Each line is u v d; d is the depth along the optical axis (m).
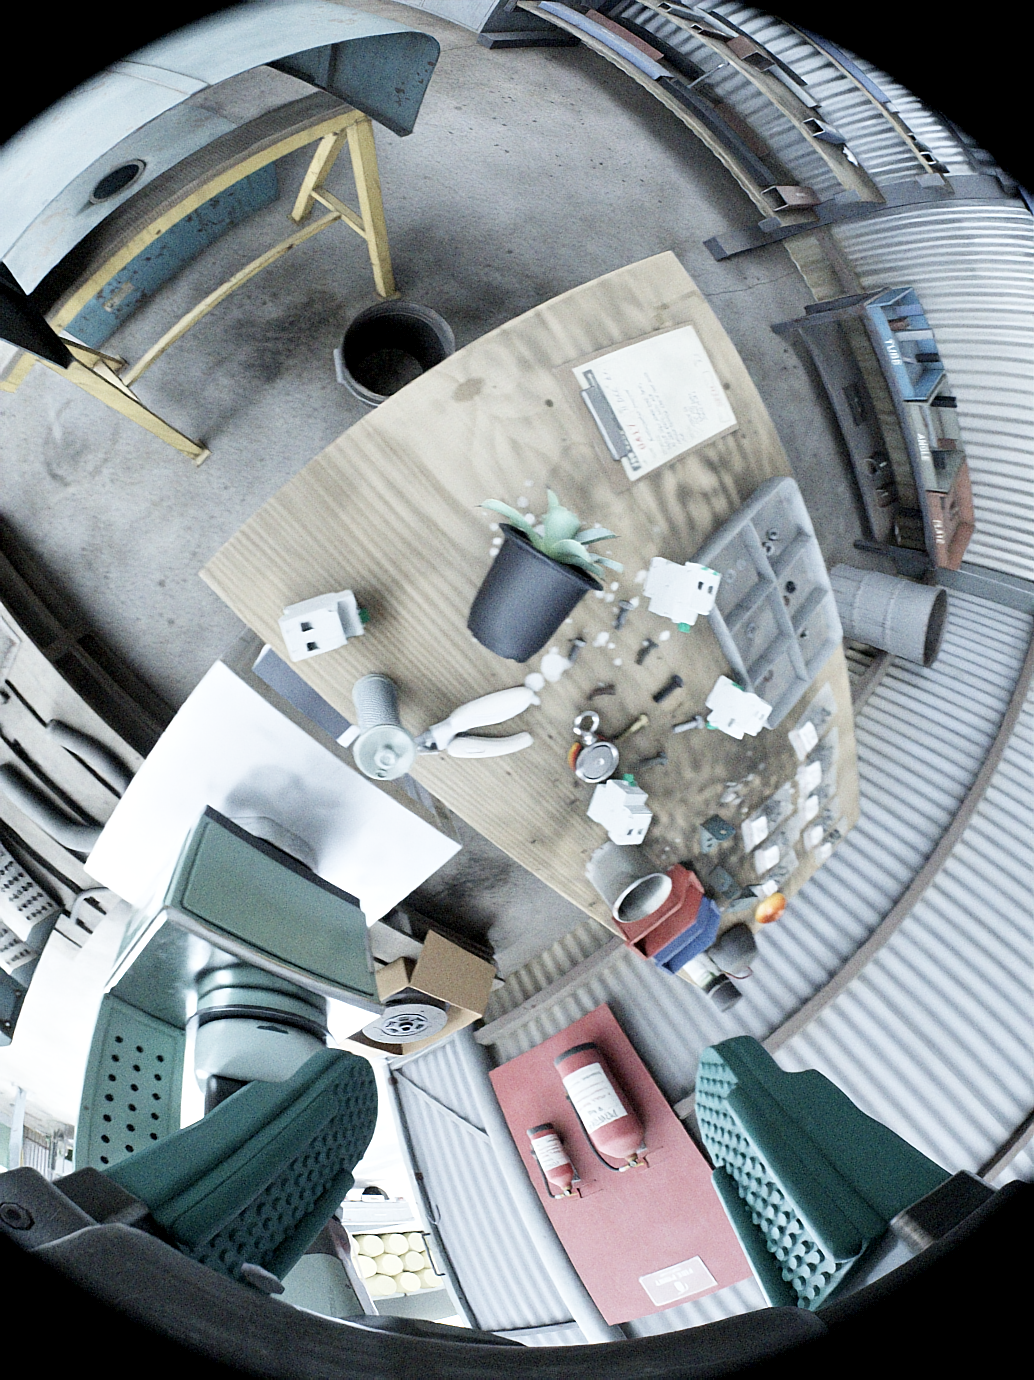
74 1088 1.607
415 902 1.680
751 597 0.578
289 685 1.032
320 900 0.476
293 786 0.532
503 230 0.933
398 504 0.424
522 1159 1.173
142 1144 0.169
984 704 1.256
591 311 0.396
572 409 0.437
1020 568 1.166
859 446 1.447
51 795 0.854
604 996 1.704
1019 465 0.858
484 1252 0.913
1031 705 1.016
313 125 0.266
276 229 0.745
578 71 0.536
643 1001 1.588
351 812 0.569
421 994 1.412
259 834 0.497
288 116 0.228
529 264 1.004
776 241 1.067
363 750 0.353
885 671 1.781
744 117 0.517
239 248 0.737
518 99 0.633
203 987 0.317
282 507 0.390
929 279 0.638
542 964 2.034
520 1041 1.760
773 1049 1.032
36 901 0.885
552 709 0.560
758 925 1.042
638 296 0.400
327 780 0.543
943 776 1.269
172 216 0.301
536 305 1.069
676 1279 0.419
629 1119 1.019
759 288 1.198
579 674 0.555
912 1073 0.635
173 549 1.031
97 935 1.312
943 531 1.222
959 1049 0.548
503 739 0.541
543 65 0.506
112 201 0.331
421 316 0.841
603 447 0.458
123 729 0.993
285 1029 0.311
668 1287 0.396
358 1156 0.059
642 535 0.515
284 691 1.032
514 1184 1.060
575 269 1.042
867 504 1.573
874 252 0.763
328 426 1.056
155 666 1.118
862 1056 0.835
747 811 0.786
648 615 0.556
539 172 0.842
